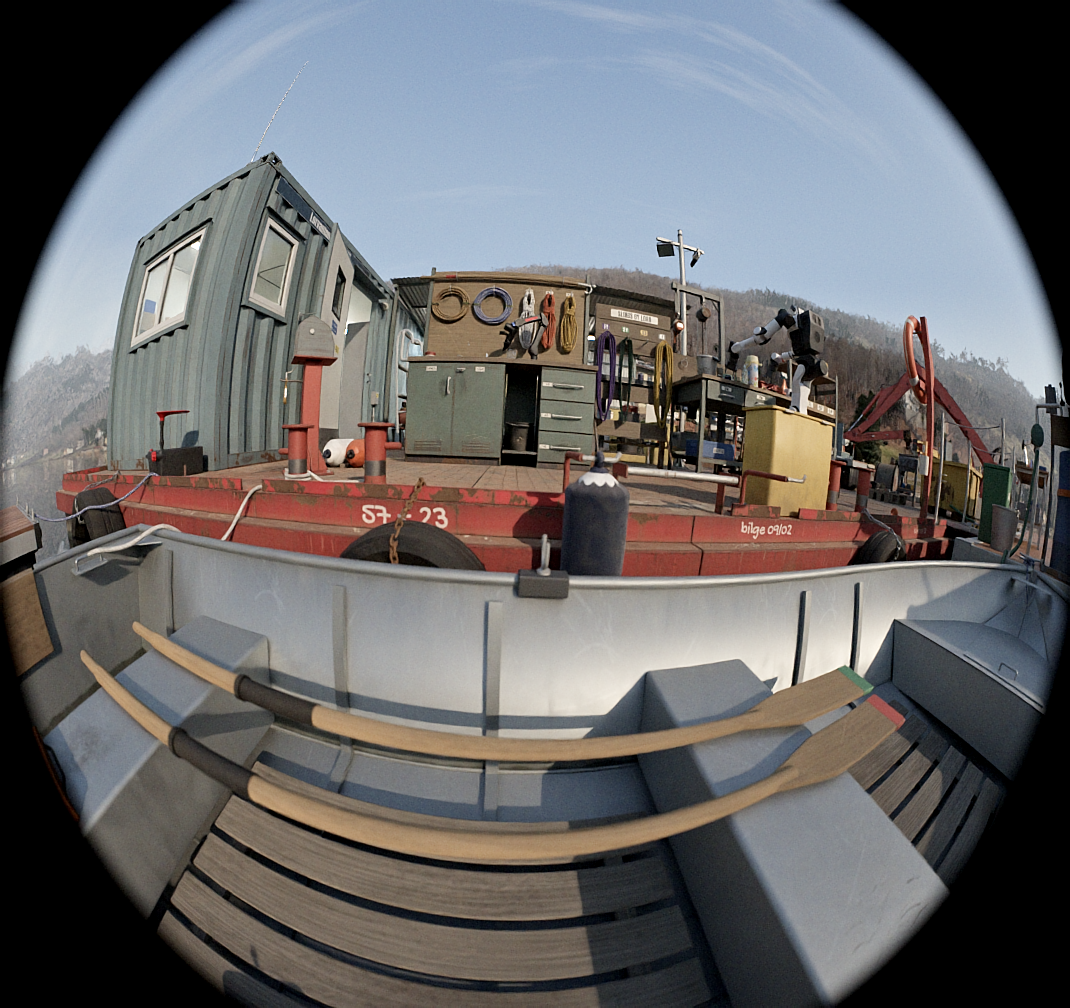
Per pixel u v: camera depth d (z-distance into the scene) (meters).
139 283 1.244
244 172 1.247
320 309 2.295
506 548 1.084
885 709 0.419
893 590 0.836
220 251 1.404
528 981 0.237
